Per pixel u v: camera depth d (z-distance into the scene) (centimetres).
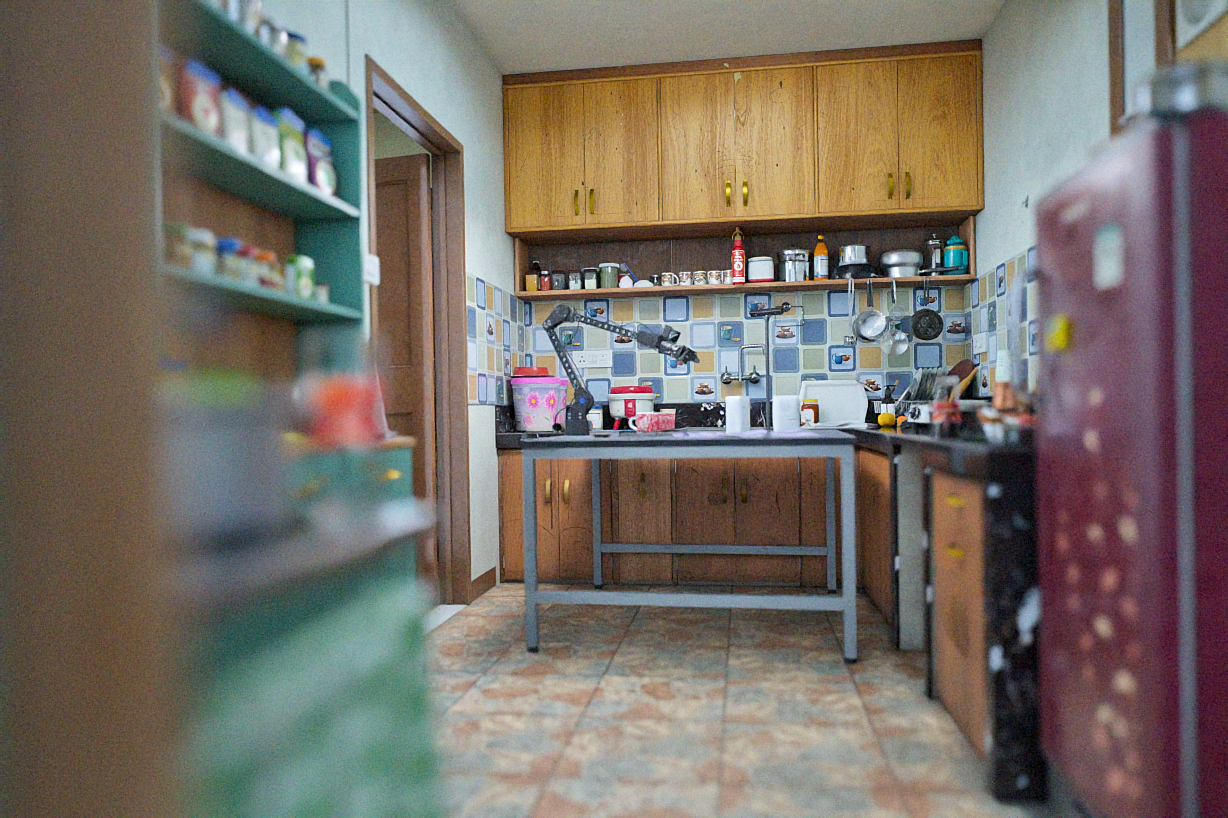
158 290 34.5
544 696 266.8
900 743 224.4
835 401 483.4
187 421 63.1
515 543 447.2
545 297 496.7
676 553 436.0
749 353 492.7
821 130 446.5
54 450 27.6
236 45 192.8
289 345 241.6
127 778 32.3
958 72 436.5
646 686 274.8
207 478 64.2
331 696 60.2
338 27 277.9
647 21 409.4
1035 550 188.8
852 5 396.8
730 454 302.1
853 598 294.7
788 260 471.6
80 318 30.4
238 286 183.4
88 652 30.5
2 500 25.7
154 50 34.5
